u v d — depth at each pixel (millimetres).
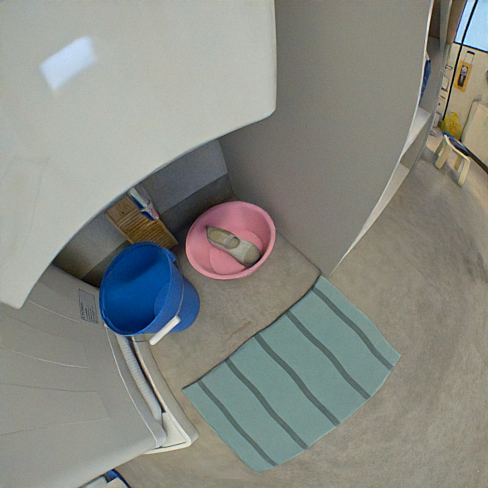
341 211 303
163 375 399
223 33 68
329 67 138
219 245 558
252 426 289
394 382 269
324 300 457
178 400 351
